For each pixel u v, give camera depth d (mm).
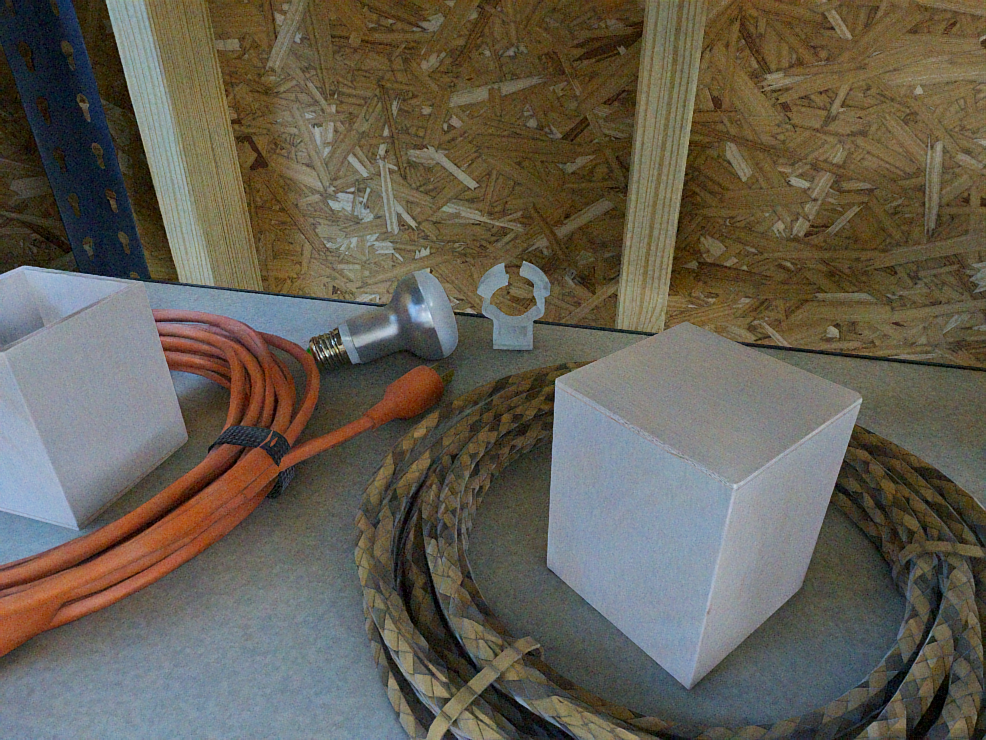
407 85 558
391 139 584
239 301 564
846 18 460
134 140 650
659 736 217
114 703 248
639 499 238
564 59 518
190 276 616
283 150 615
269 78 585
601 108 528
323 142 601
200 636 274
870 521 317
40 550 316
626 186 553
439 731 210
